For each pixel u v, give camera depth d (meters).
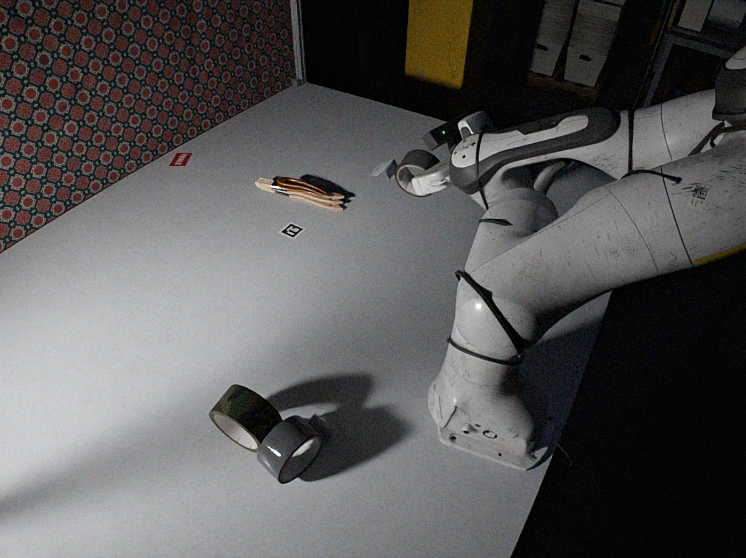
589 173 1.347
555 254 0.469
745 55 0.391
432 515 0.669
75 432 0.748
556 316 0.485
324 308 0.959
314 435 0.676
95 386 0.814
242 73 1.528
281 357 0.871
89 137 1.162
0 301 0.956
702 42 2.561
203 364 0.856
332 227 1.146
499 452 0.731
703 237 0.397
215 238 1.113
